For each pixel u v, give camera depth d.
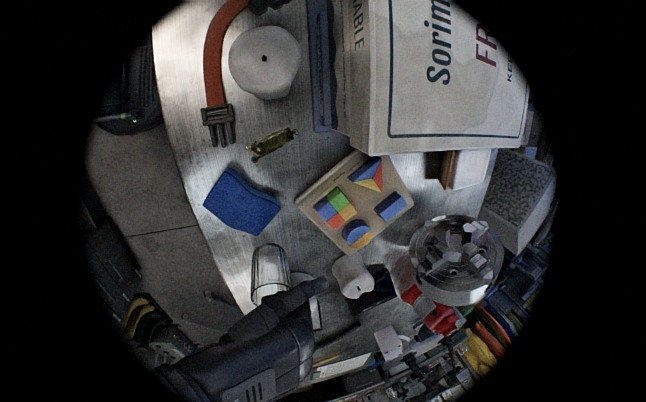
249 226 0.289
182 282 1.390
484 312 2.364
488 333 1.966
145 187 0.991
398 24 0.108
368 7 0.101
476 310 2.406
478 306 2.500
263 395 0.098
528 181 0.808
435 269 0.337
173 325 1.573
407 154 0.334
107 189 0.905
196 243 1.264
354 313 0.435
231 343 0.107
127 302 0.914
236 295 0.390
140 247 1.151
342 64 0.178
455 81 0.139
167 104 0.204
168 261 1.268
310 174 0.305
